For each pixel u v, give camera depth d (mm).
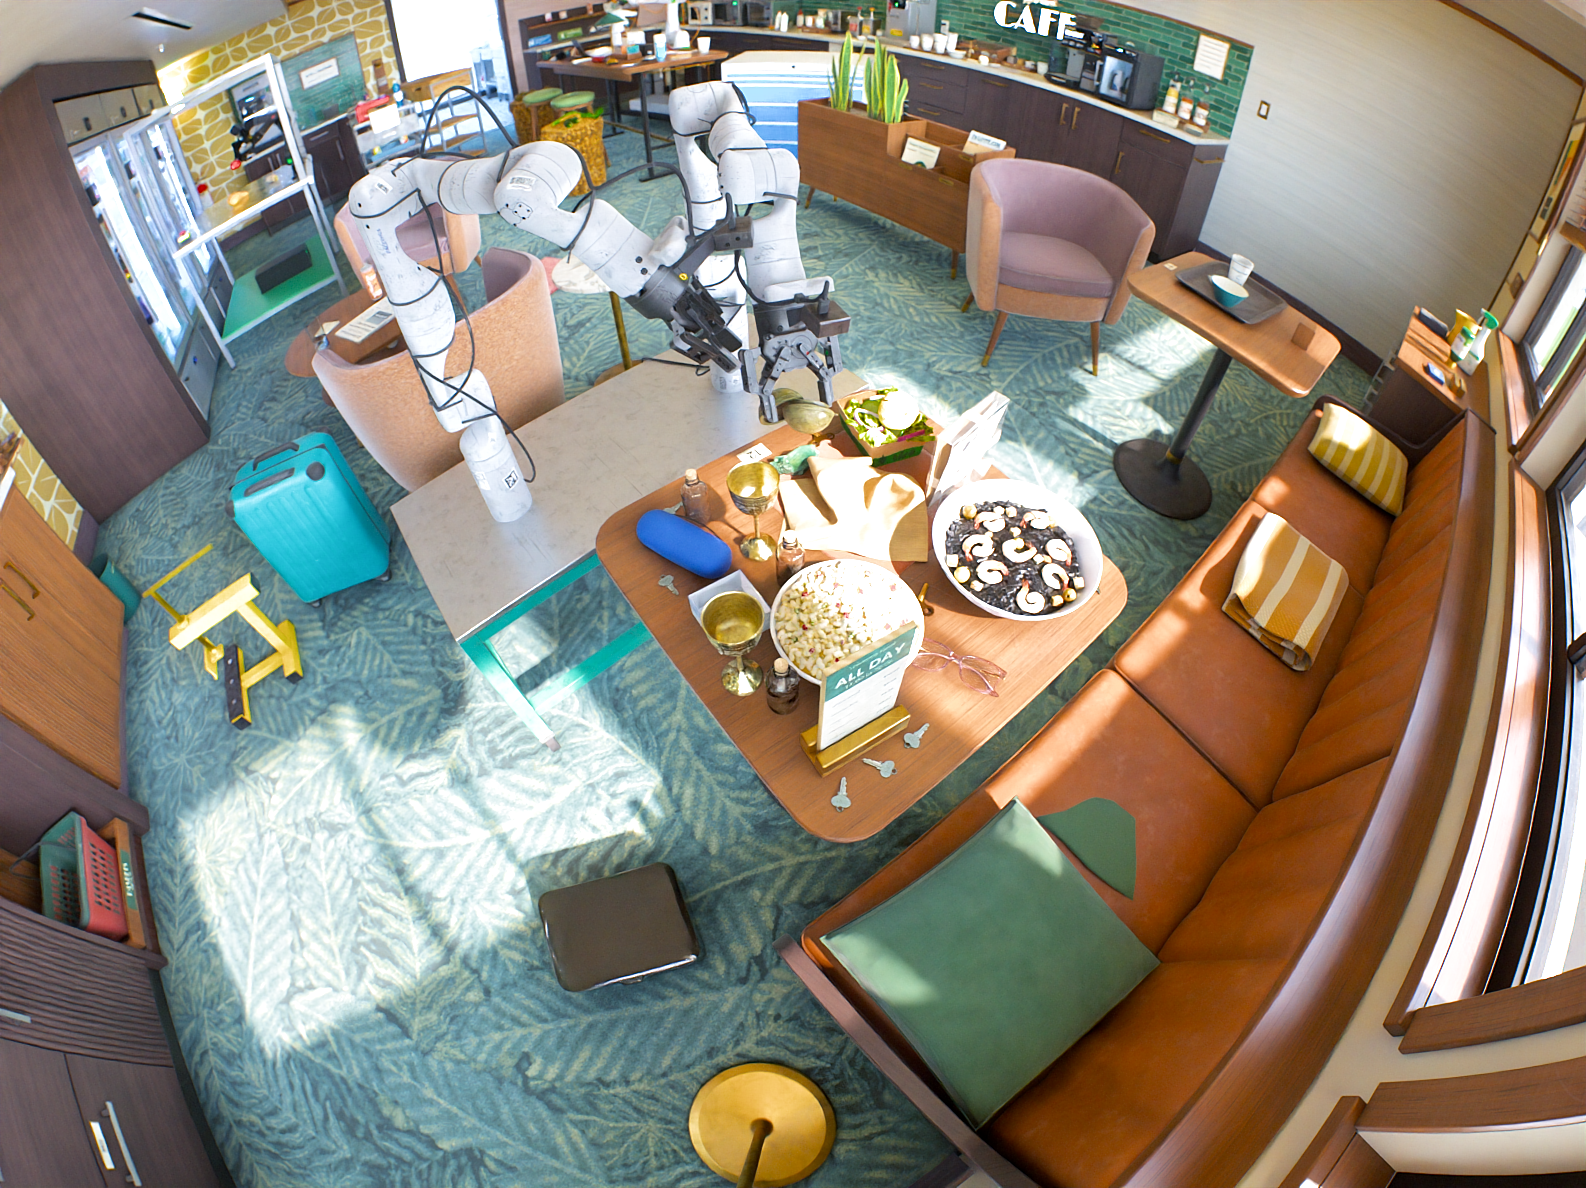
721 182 701
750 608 734
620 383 1493
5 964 370
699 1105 976
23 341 1208
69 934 630
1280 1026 444
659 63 3219
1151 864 906
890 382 2397
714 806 1423
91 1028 519
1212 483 2110
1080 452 2181
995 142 2526
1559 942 308
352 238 2364
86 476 1807
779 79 3537
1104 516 1990
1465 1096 184
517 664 1639
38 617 998
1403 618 905
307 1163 718
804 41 4279
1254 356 1362
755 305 791
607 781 1451
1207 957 670
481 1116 915
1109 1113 500
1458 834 493
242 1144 685
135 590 1681
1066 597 822
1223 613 1222
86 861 835
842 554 937
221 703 1483
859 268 3002
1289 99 2287
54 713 945
